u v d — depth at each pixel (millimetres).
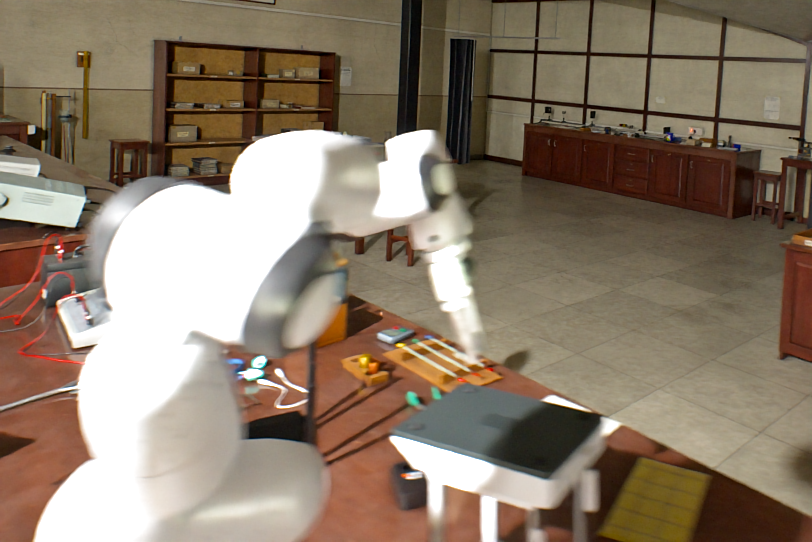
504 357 4157
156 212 596
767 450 3320
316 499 768
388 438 1558
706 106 9742
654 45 10321
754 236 7850
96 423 567
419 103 11660
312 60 10159
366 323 2216
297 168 653
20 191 3006
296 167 653
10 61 7630
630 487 1425
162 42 8438
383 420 1634
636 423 3484
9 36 7608
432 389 1798
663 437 3369
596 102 11068
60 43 7929
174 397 569
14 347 1939
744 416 3635
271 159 653
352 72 10673
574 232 7443
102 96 8267
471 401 1185
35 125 7829
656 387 3894
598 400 3696
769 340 4721
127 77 8441
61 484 1366
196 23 8965
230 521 724
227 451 661
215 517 721
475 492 1029
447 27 11969
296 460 769
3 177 3096
